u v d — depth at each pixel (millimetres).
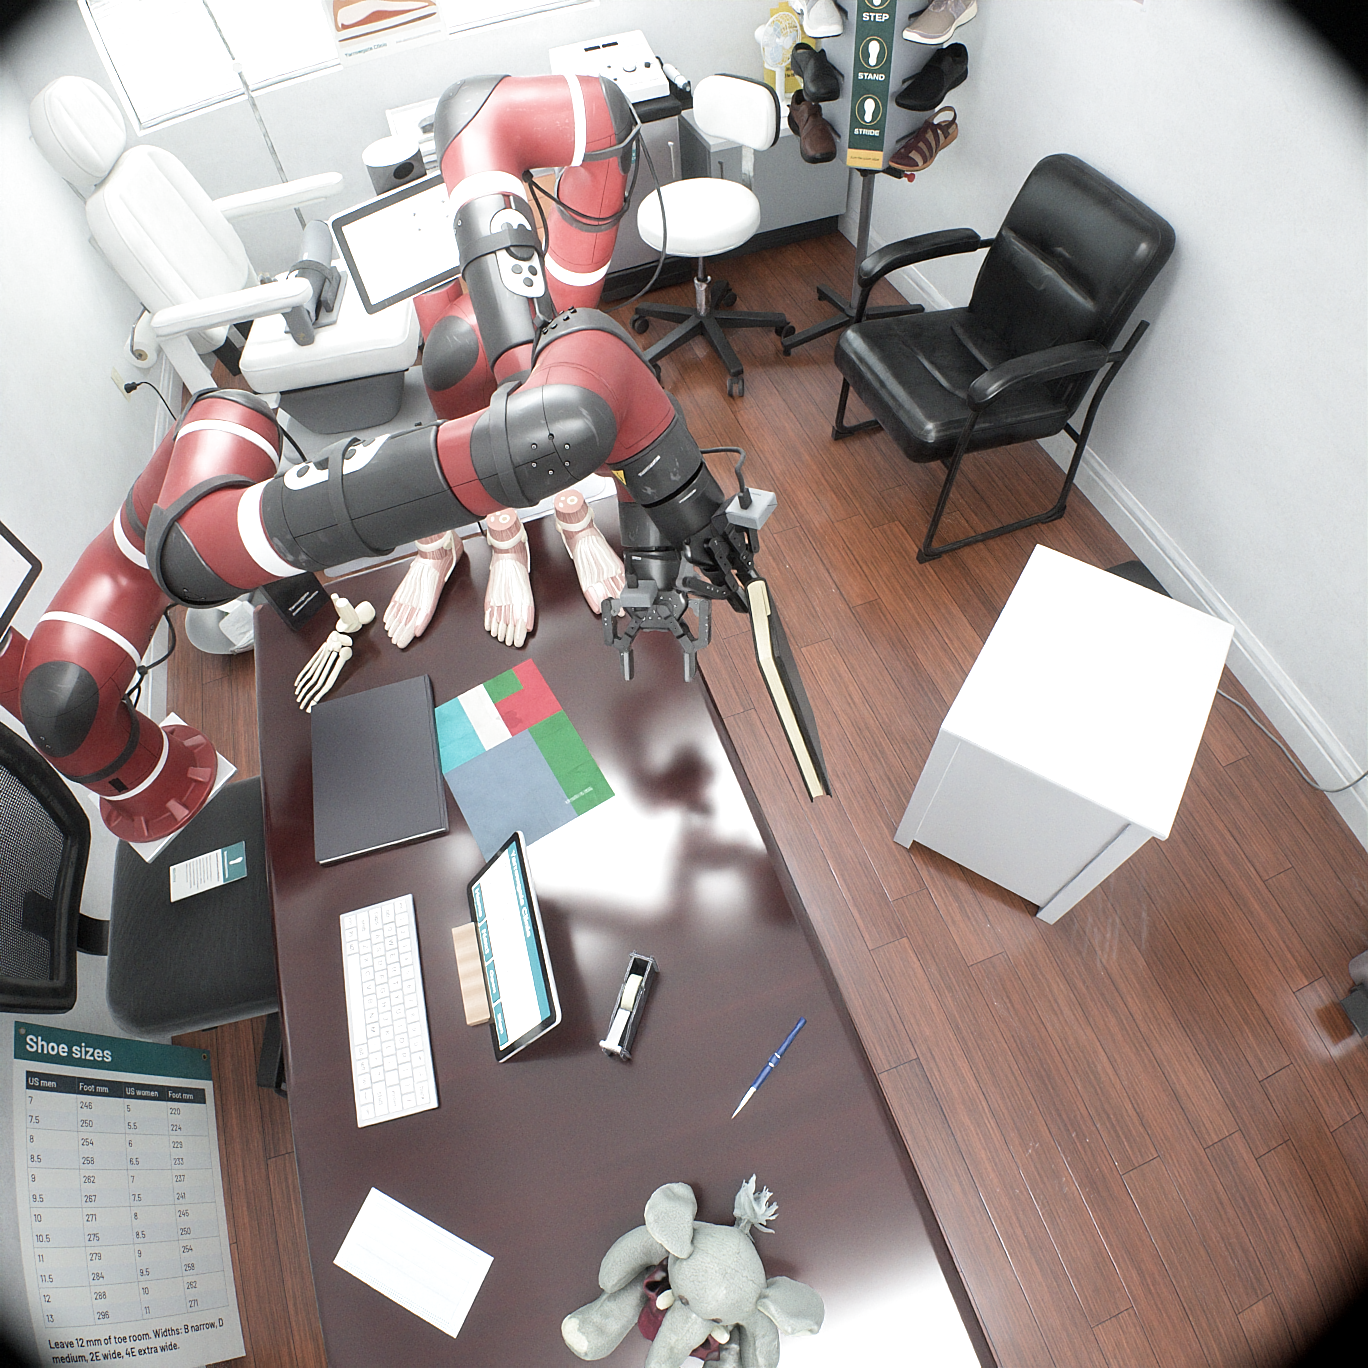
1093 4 1691
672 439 737
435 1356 831
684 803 1171
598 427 607
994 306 2184
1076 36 1791
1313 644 1785
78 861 1456
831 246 3282
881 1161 906
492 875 1061
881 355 2137
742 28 2930
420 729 1262
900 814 1941
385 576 1463
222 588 729
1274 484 1755
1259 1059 1561
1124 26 1639
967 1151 1544
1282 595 1834
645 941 1071
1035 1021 1662
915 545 2381
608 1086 979
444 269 1221
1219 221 1637
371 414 2628
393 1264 885
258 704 1341
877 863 1882
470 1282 869
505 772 1225
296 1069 1017
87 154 1815
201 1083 1705
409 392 2789
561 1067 995
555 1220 902
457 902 1122
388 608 1395
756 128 2347
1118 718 1387
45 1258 1162
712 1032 1002
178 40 2400
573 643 1344
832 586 2327
